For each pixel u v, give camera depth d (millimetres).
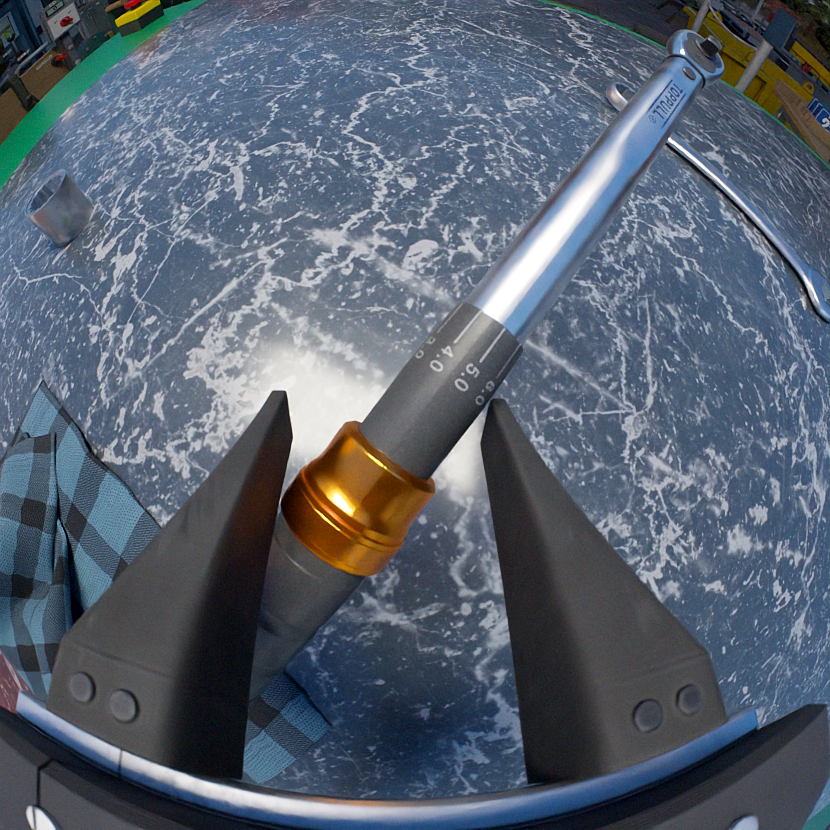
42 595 134
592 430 183
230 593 53
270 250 202
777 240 219
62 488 161
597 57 284
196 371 184
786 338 205
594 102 254
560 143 233
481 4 312
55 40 352
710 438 184
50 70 452
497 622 161
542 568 57
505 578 74
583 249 82
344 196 212
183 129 233
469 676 154
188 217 208
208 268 198
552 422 183
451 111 237
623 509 174
